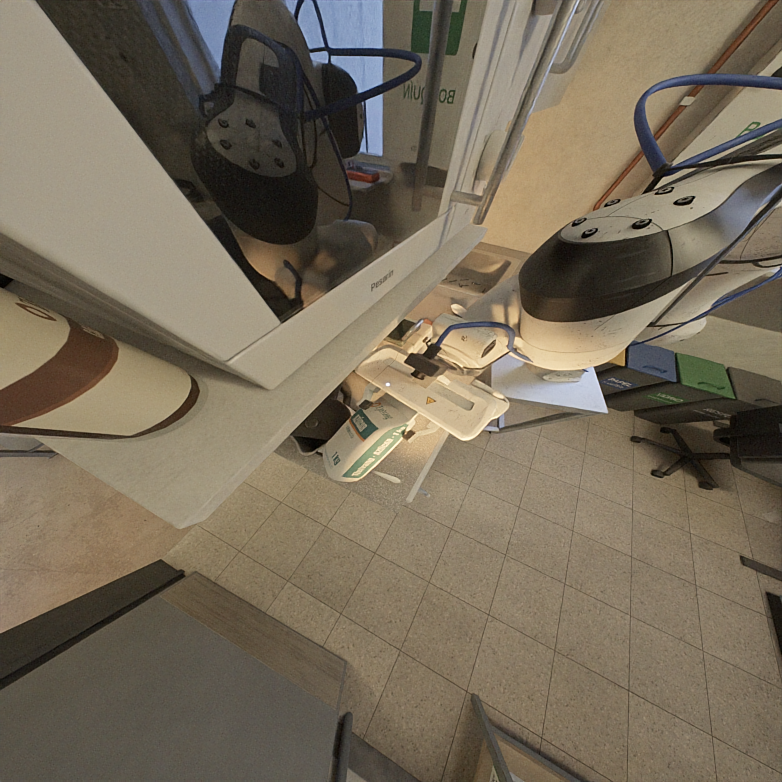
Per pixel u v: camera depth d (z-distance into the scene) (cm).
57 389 8.4
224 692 64.7
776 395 112.9
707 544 117.5
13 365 7.3
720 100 60.9
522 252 113.7
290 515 116.2
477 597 101.6
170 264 6.6
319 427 33.9
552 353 20.0
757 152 11.5
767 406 108.8
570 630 97.0
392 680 87.0
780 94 51.7
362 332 20.0
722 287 36.3
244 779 51.3
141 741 50.7
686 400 125.6
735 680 91.1
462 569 107.0
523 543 114.0
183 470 12.9
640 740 81.7
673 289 12.0
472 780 75.6
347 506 119.7
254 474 126.5
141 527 110.4
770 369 118.3
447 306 85.6
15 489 117.0
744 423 105.6
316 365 17.7
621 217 11.1
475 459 137.2
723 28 53.2
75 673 56.7
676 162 65.7
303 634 92.7
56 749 45.6
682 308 41.9
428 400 24.2
